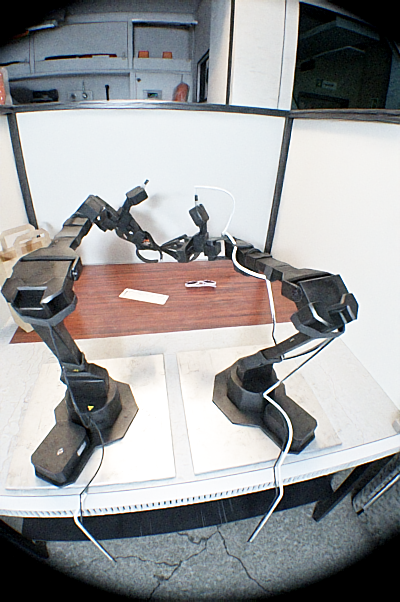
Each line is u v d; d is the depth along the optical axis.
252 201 1.397
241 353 0.893
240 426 0.673
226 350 0.902
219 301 1.166
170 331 0.988
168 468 0.578
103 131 1.116
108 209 0.665
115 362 0.837
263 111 1.159
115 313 1.065
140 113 1.105
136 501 0.528
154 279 1.304
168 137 1.175
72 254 0.448
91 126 1.097
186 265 1.444
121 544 0.992
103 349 0.899
